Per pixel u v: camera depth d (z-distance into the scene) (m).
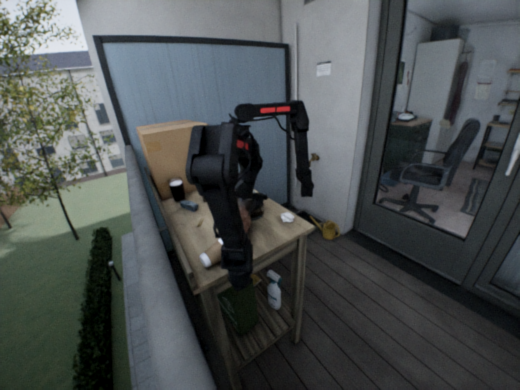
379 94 1.488
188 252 0.699
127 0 1.203
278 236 0.746
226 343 0.755
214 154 0.391
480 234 1.187
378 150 1.619
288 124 2.108
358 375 0.974
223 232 0.468
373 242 1.868
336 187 1.894
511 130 0.943
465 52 2.684
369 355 1.052
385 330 1.161
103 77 1.279
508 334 1.014
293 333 1.104
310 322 1.254
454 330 1.100
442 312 1.210
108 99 1.336
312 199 2.227
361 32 1.295
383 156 1.626
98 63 1.239
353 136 1.595
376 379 0.948
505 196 1.037
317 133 1.896
